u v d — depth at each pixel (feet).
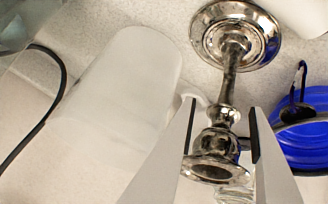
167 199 0.240
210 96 0.813
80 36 0.770
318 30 0.335
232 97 0.458
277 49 0.556
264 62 0.595
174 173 0.268
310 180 1.761
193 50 0.668
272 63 0.605
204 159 0.327
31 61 0.921
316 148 0.767
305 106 0.494
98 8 0.645
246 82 0.700
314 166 0.738
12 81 0.890
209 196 1.168
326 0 0.295
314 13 0.314
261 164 0.282
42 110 0.919
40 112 0.911
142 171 0.270
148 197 0.241
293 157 0.782
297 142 0.799
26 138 0.666
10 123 0.823
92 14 0.671
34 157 0.826
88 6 0.649
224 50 0.542
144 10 0.606
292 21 0.353
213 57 0.626
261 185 0.262
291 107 0.497
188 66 0.729
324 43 0.489
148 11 0.605
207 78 0.745
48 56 0.937
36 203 0.755
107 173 0.958
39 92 0.941
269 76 0.647
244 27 0.521
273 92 0.693
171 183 0.257
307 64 0.560
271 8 0.356
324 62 0.531
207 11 0.534
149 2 0.580
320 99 0.541
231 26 0.534
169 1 0.559
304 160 0.767
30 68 0.907
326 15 0.308
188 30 0.611
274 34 0.516
